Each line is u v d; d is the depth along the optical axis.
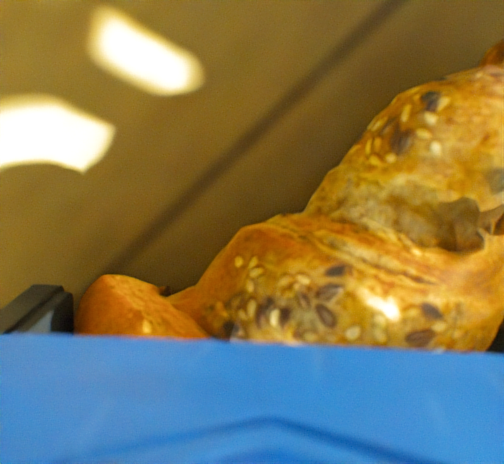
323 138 0.138
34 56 0.131
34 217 0.145
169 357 0.068
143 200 0.144
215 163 0.140
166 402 0.057
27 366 0.065
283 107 0.136
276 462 0.050
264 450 0.050
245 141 0.138
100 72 0.133
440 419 0.056
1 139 0.138
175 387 0.060
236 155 0.140
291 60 0.132
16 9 0.128
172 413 0.055
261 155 0.140
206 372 0.064
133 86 0.134
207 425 0.053
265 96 0.135
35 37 0.130
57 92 0.134
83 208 0.144
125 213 0.145
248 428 0.055
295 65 0.132
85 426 0.053
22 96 0.135
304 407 0.057
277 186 0.142
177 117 0.136
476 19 0.129
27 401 0.057
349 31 0.130
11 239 0.147
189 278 0.151
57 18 0.129
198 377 0.063
